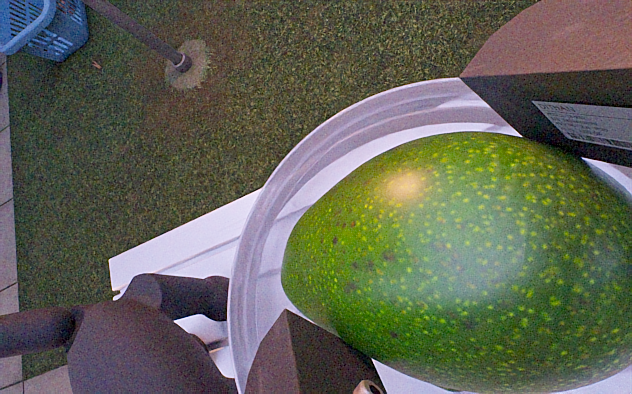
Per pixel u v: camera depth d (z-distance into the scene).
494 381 0.064
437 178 0.067
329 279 0.080
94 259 1.621
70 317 0.300
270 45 1.448
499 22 1.115
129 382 0.254
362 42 1.289
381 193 0.072
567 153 0.069
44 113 1.972
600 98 0.051
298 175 0.202
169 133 1.579
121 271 0.494
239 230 0.431
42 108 1.988
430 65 1.177
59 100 1.939
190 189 1.477
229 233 0.436
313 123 1.308
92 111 1.814
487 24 1.129
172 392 0.251
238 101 1.461
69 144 1.839
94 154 1.749
